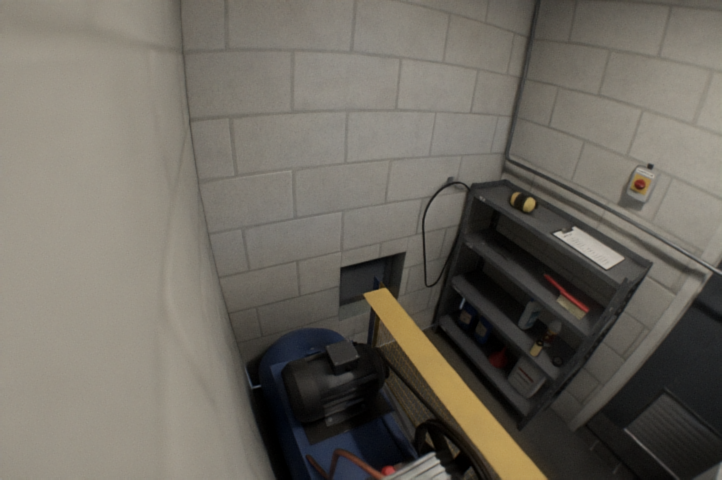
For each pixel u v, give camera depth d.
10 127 0.068
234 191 1.126
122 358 0.134
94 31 0.142
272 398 1.200
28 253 0.074
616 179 1.214
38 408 0.060
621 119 1.132
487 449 0.566
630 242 1.198
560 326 1.471
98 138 0.150
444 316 2.235
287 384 0.912
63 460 0.062
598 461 1.372
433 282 2.041
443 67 1.277
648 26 0.912
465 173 1.675
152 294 0.224
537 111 1.517
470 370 1.982
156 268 0.255
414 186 1.545
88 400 0.089
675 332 1.100
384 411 1.053
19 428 0.050
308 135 1.160
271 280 1.413
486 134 1.607
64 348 0.084
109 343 0.123
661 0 0.831
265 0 0.842
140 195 0.239
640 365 1.241
